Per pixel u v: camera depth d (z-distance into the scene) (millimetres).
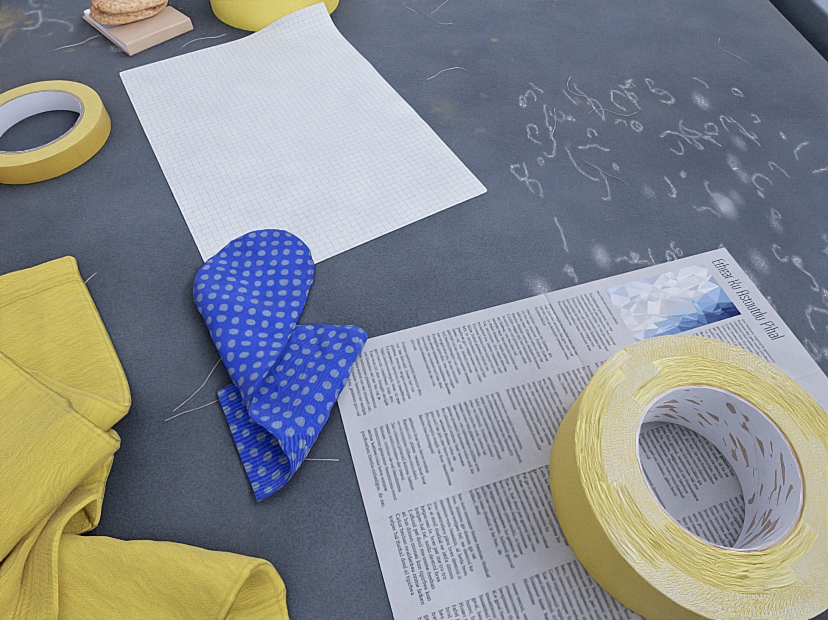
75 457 241
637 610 240
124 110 442
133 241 361
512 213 388
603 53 516
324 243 365
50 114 436
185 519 262
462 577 251
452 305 340
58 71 472
